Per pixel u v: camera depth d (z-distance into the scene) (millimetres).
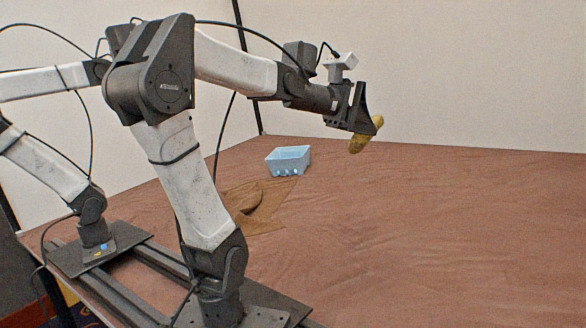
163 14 1487
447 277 662
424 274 680
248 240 907
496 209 850
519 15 1040
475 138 1234
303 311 576
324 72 1542
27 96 777
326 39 1479
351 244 813
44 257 846
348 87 702
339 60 694
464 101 1215
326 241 842
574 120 1042
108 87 437
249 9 1696
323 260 774
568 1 964
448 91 1237
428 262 711
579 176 933
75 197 848
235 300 549
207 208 503
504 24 1070
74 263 853
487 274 653
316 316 626
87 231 879
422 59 1256
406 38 1267
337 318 613
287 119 1784
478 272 662
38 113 1210
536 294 593
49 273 1240
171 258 821
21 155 790
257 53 1761
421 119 1334
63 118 1263
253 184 1226
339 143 1548
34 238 1149
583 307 555
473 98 1194
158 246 873
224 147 1777
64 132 1269
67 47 1252
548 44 1020
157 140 437
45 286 1236
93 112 1330
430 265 701
